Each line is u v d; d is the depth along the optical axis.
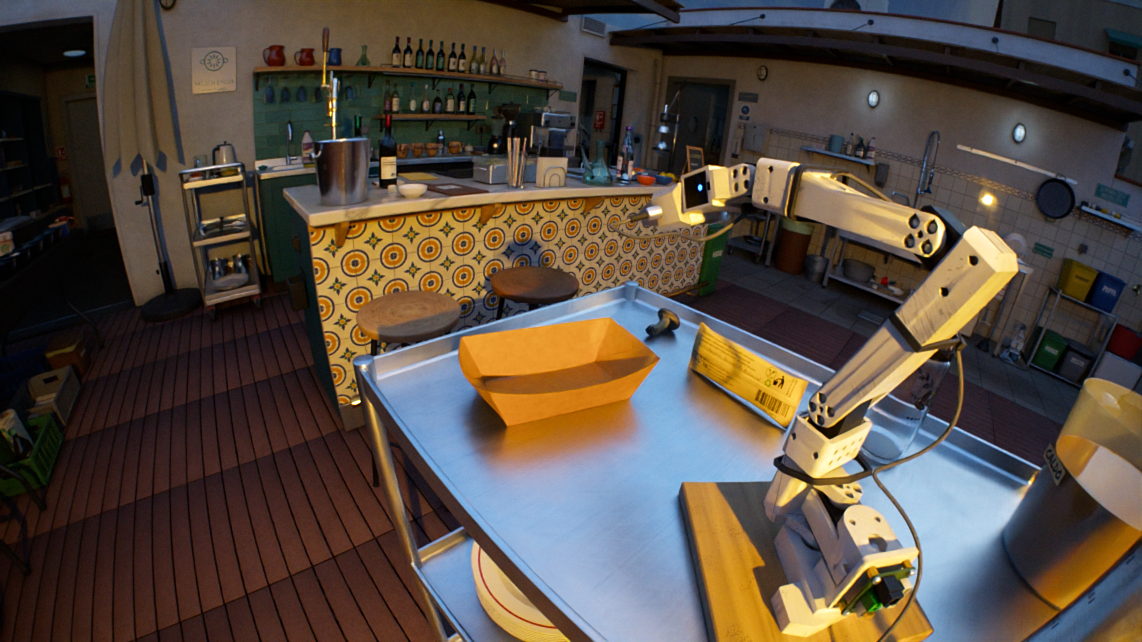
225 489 1.142
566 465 0.366
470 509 0.279
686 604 0.247
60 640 0.468
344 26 2.630
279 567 0.954
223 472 1.205
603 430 0.416
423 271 1.597
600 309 0.689
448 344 0.510
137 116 1.588
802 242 4.245
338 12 2.541
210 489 1.119
